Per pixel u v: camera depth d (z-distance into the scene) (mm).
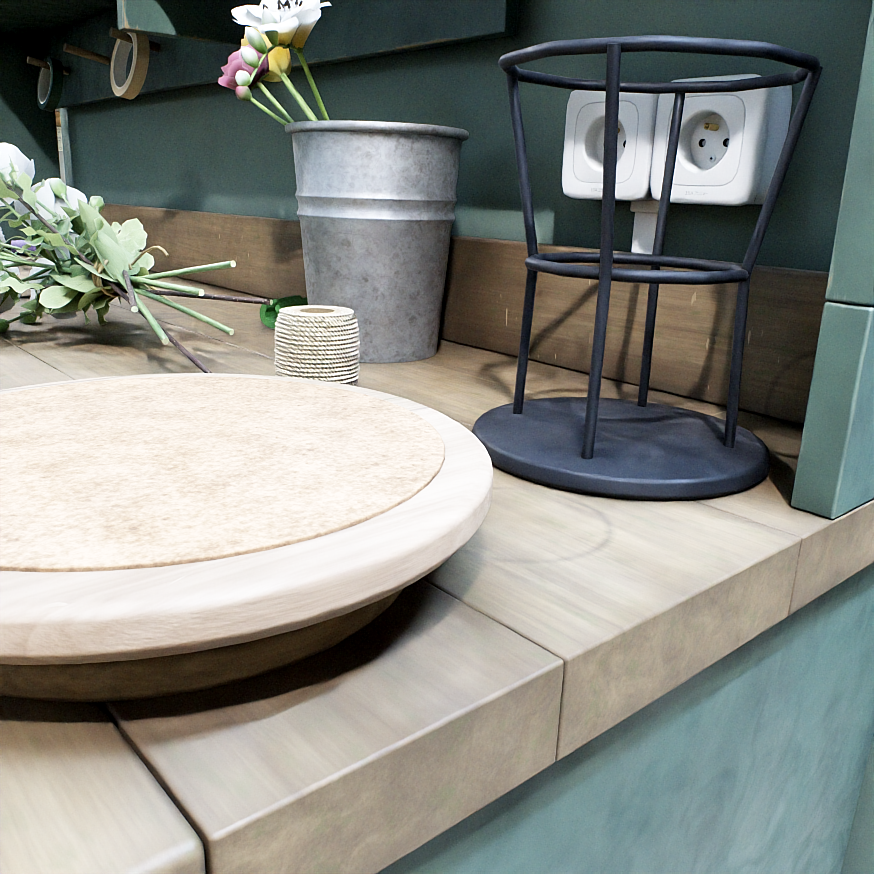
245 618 203
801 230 557
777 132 543
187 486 261
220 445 303
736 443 454
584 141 633
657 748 341
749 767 414
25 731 217
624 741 320
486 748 244
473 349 762
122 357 677
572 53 363
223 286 1131
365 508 248
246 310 948
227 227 1095
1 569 204
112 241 659
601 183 628
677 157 574
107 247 653
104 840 182
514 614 287
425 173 646
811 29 530
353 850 216
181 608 196
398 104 850
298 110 990
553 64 692
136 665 226
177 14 916
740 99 534
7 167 737
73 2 1225
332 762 210
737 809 418
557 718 266
